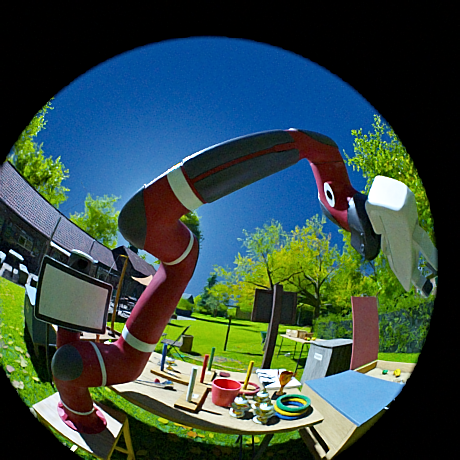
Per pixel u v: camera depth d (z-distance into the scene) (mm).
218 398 372
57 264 225
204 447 419
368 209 79
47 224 5966
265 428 201
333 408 256
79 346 217
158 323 351
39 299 163
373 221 82
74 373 155
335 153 127
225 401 363
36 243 4840
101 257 13515
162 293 358
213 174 189
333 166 146
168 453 289
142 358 336
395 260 75
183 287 378
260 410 266
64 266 246
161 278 375
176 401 334
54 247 4424
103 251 14810
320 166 169
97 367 214
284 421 214
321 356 1354
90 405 178
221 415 298
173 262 351
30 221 3765
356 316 906
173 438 477
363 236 129
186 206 232
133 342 326
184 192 209
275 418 246
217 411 324
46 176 8688
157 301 353
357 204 125
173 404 332
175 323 10303
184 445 420
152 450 278
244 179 199
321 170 173
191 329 8813
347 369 945
